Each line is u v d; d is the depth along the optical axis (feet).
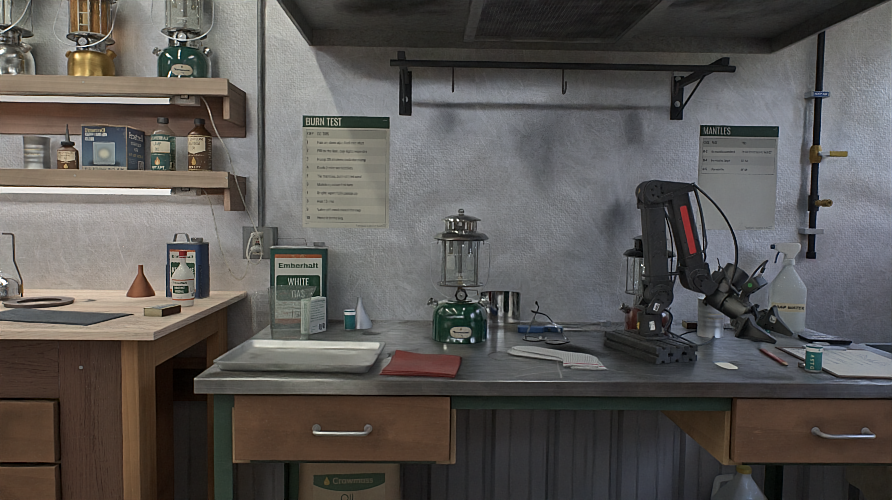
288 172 6.772
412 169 6.798
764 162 6.867
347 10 6.022
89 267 6.787
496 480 7.524
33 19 6.623
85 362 4.663
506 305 6.746
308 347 5.344
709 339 6.032
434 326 5.804
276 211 6.794
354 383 4.426
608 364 4.974
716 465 7.570
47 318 4.939
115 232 6.771
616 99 6.799
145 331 4.524
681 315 6.953
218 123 6.684
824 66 6.825
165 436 6.458
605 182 6.849
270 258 6.186
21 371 4.664
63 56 6.652
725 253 6.923
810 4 5.678
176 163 6.742
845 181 6.904
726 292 5.270
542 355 5.188
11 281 5.976
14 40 6.285
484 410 7.500
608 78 6.784
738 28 6.434
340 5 5.878
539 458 7.519
